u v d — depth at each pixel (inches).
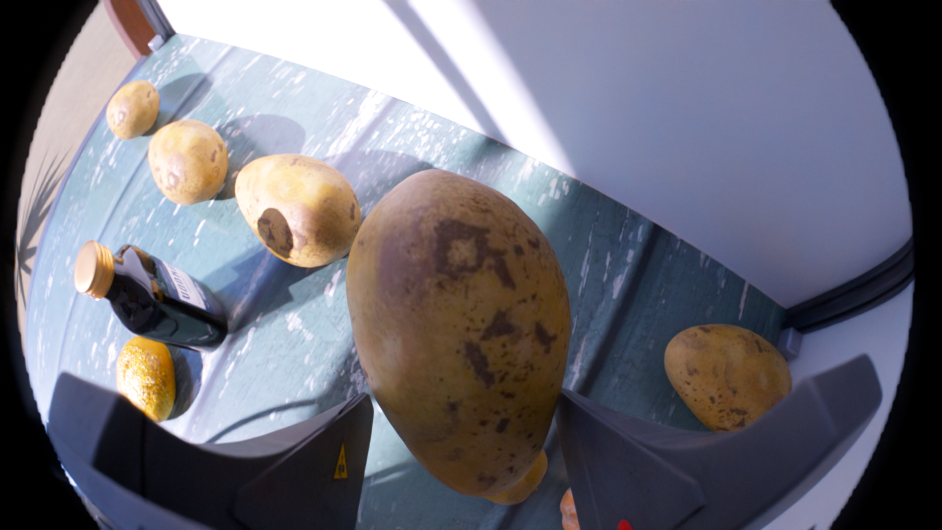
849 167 5.00
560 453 9.82
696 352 8.55
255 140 12.91
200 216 12.11
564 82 8.71
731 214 9.06
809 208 6.85
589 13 6.53
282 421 10.17
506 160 12.31
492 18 7.95
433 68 10.71
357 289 4.53
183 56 14.98
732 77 5.78
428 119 12.83
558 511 9.32
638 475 2.79
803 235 7.65
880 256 5.56
